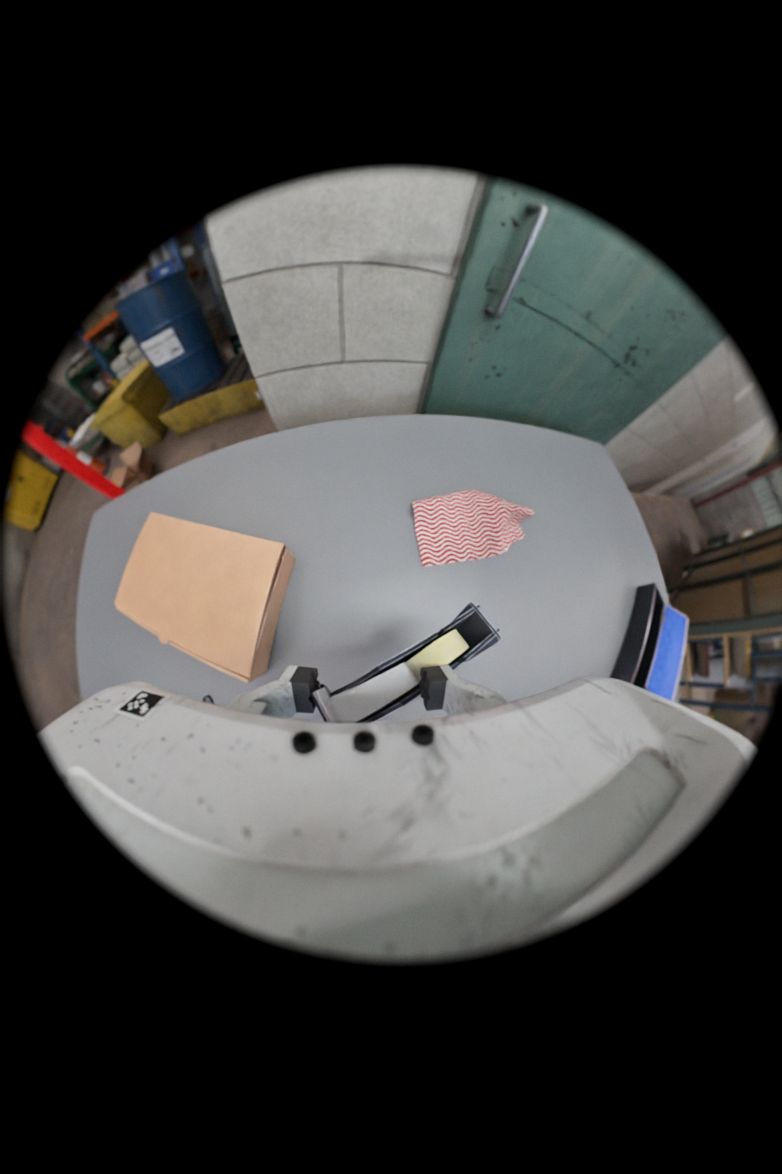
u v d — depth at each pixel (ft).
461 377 1.507
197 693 0.711
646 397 1.383
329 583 0.985
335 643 0.916
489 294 0.734
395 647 0.950
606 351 0.973
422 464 1.252
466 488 1.251
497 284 0.646
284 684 0.237
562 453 1.605
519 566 1.160
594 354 1.056
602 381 1.356
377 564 1.043
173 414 2.888
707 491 8.134
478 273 0.589
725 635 1.308
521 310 0.820
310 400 1.604
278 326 0.843
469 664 0.972
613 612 1.208
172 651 0.736
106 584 0.696
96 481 1.175
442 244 0.456
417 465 1.244
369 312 0.931
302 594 0.951
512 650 1.020
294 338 0.980
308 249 0.392
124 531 0.817
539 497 1.350
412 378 1.621
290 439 1.183
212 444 3.623
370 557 1.047
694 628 2.050
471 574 1.100
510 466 1.385
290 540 1.010
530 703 0.174
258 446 1.139
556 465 1.518
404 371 1.530
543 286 0.587
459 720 0.164
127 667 0.618
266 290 0.561
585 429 2.243
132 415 2.212
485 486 1.282
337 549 1.034
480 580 1.099
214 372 2.965
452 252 0.509
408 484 1.194
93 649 0.547
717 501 7.276
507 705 0.180
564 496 1.416
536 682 0.987
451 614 1.028
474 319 0.945
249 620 0.685
